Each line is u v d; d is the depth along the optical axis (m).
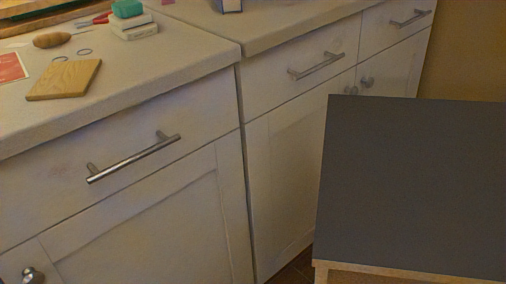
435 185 0.550
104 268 0.761
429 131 0.654
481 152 0.603
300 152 1.068
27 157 0.560
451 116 0.687
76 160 0.614
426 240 0.474
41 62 0.689
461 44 1.248
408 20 1.071
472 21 1.194
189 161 0.784
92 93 0.586
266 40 0.752
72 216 0.655
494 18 1.145
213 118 0.778
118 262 0.779
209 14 0.855
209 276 1.022
